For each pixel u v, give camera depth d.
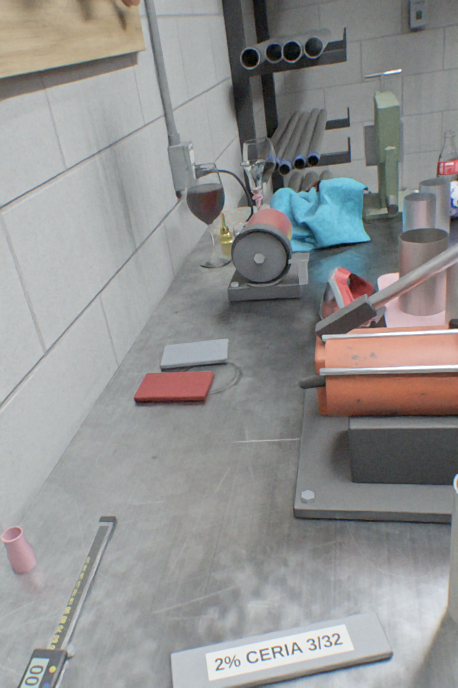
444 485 0.617
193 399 0.859
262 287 1.125
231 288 1.141
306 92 3.243
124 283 1.090
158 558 0.608
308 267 1.252
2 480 0.699
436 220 1.249
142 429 0.818
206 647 0.502
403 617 0.507
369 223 1.443
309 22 3.077
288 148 2.248
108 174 1.038
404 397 0.584
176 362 0.953
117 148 1.079
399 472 0.620
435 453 0.599
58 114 0.870
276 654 0.486
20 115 0.769
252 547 0.602
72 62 0.872
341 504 0.616
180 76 1.507
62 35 0.844
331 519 0.618
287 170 2.095
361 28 3.043
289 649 0.488
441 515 0.586
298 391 0.841
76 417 0.886
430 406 0.585
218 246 1.469
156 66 1.322
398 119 1.361
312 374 0.875
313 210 1.373
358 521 0.610
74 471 0.759
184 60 1.549
